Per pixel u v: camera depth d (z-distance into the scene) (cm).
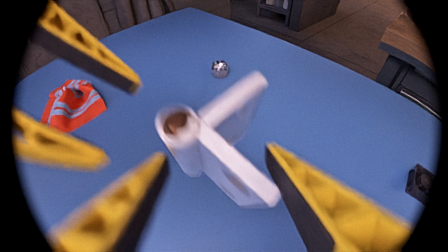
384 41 51.7
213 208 30.5
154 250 26.4
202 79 53.7
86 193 32.4
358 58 203.4
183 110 8.2
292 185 6.2
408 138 37.5
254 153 37.0
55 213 29.5
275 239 27.0
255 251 26.1
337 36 240.9
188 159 10.1
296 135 39.5
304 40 232.5
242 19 283.7
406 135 38.1
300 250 25.8
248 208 30.3
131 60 62.9
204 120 8.4
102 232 5.5
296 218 5.9
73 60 8.6
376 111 43.2
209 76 54.6
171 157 37.1
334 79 51.8
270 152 8.9
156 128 42.2
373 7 340.9
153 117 44.5
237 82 52.2
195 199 31.5
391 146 36.5
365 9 326.9
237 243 26.9
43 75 61.7
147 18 105.1
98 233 5.3
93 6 88.0
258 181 7.5
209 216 29.6
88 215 5.0
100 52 9.3
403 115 42.0
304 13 234.8
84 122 44.2
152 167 8.1
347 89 48.9
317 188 5.7
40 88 56.1
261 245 26.6
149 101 48.4
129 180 7.1
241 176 7.5
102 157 7.1
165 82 53.5
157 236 27.7
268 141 38.8
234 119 10.5
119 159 37.1
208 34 73.3
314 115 43.1
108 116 45.4
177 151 8.6
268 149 9.3
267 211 29.8
